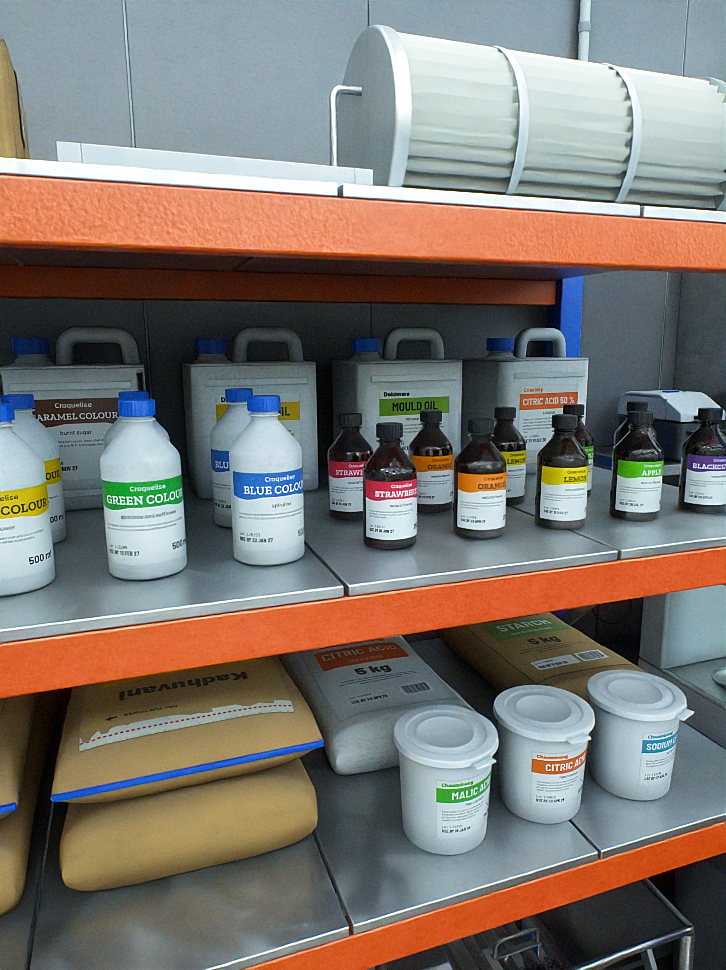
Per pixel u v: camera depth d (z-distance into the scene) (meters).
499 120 0.782
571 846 0.842
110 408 0.950
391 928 0.745
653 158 0.868
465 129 0.782
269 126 1.177
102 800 0.758
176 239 0.547
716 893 1.341
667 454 1.327
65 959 0.691
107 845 0.755
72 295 1.071
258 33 1.145
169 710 0.797
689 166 0.898
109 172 0.524
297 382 1.032
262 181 0.562
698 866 1.370
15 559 0.625
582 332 1.463
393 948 0.751
